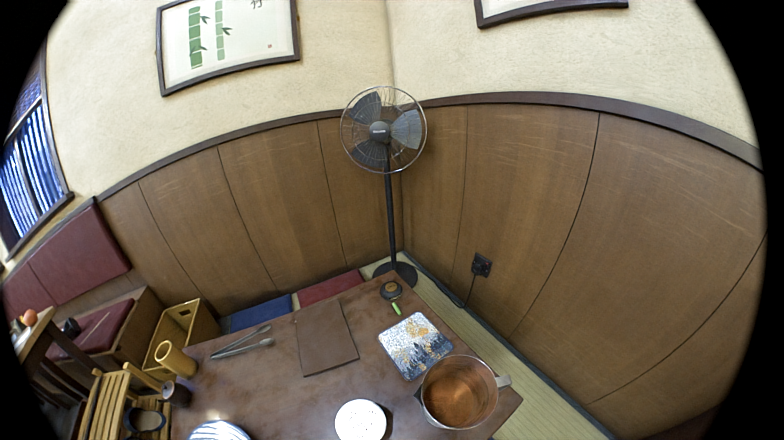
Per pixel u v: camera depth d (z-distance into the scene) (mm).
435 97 646
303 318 529
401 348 440
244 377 351
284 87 616
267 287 958
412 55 638
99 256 317
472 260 771
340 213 1004
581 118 257
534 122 371
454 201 770
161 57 267
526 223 498
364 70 730
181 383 277
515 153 461
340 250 1102
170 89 356
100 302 349
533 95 332
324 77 671
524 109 380
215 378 327
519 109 393
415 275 1100
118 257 397
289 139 728
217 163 608
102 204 312
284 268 969
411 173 985
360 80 747
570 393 358
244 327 773
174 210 563
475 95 486
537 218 458
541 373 488
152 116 363
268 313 865
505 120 446
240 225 763
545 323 482
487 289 726
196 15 258
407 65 691
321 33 561
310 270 1057
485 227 659
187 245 646
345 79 716
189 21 257
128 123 301
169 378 380
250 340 458
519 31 270
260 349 435
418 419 280
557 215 397
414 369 385
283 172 776
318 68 640
